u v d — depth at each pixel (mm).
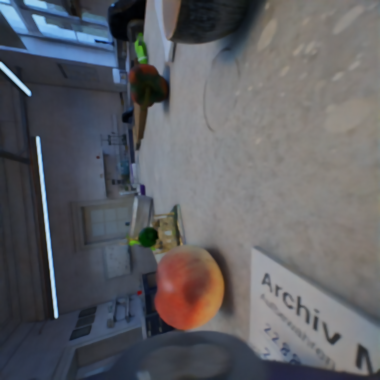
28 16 2840
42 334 3623
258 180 133
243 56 137
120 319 3878
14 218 3815
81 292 4343
